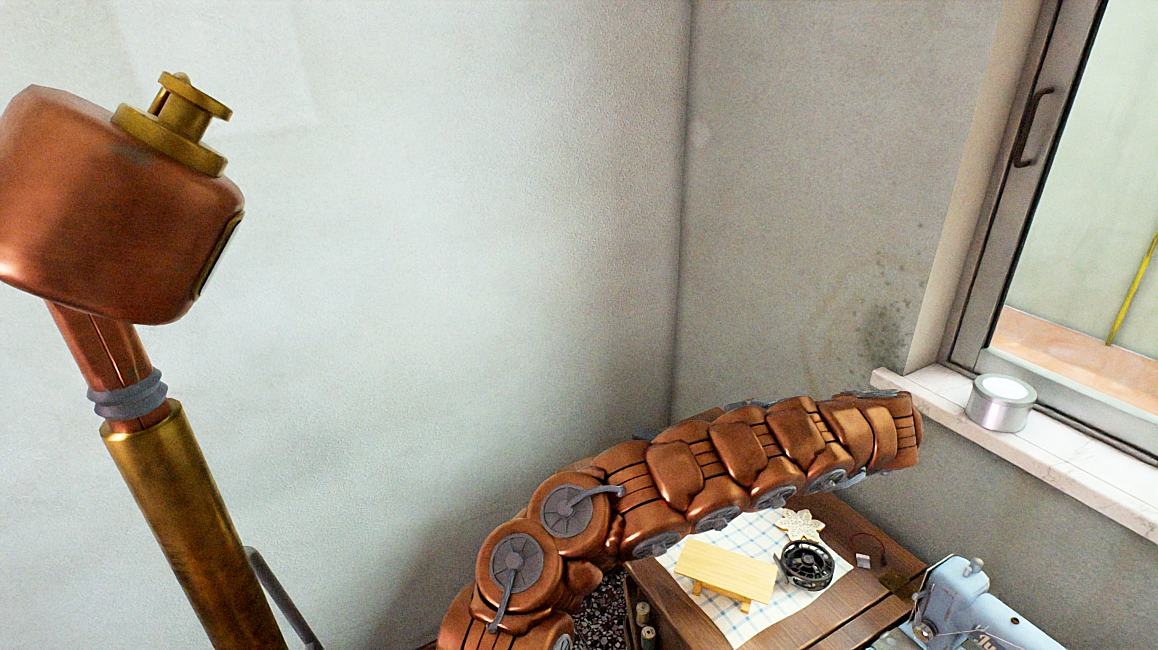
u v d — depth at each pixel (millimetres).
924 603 805
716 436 641
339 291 1166
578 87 1229
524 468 1601
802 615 971
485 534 1633
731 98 1243
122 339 400
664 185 1437
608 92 1266
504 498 1611
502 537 613
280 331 1144
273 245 1075
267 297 1107
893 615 965
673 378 1733
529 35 1139
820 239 1137
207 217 359
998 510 966
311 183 1063
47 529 1089
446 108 1121
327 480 1327
